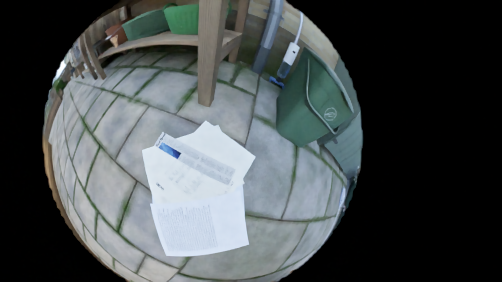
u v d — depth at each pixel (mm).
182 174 346
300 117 277
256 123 437
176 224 275
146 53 743
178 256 214
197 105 459
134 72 591
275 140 409
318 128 241
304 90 207
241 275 141
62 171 235
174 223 276
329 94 119
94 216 215
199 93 401
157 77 545
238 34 359
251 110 463
